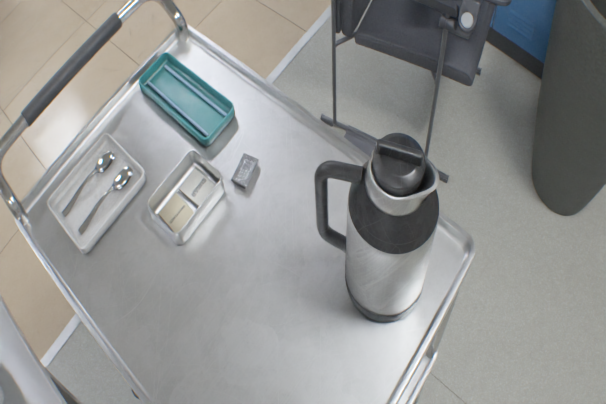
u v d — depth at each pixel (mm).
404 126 2135
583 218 1878
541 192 1894
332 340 788
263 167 939
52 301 1890
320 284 831
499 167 2013
